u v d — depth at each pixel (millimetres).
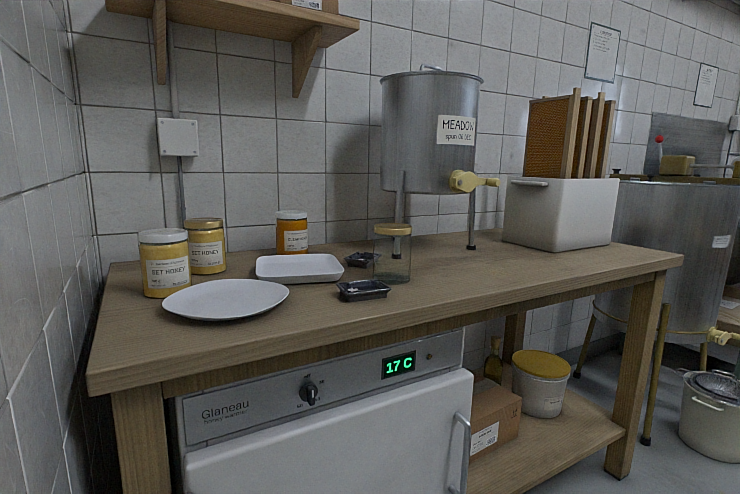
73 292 656
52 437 444
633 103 1999
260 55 1098
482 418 1165
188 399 598
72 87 894
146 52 969
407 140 1043
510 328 1740
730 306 2196
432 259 1096
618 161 2031
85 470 608
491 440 1211
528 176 1313
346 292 753
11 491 312
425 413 800
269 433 653
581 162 1222
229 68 1066
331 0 994
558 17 1628
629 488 1354
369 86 1279
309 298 767
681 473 1426
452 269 998
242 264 1002
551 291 924
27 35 518
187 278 774
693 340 1527
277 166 1183
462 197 1560
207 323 641
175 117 1004
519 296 870
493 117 1559
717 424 1466
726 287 2586
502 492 1076
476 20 1431
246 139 1122
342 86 1231
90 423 690
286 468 662
